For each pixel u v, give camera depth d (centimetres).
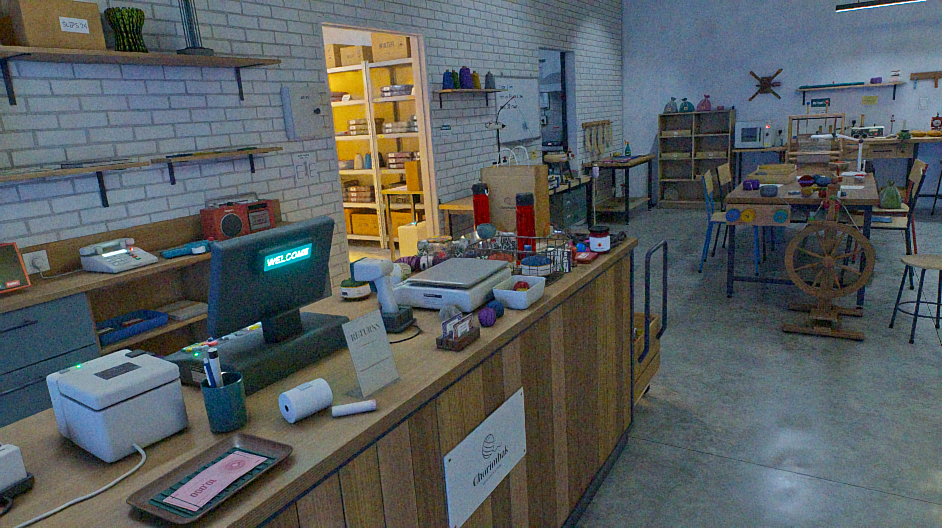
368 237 695.2
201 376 124.8
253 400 119.1
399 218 669.5
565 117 718.9
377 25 405.9
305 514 97.6
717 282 476.8
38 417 118.2
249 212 300.9
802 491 220.4
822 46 714.3
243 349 128.2
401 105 681.9
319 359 137.3
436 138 473.0
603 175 807.6
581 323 198.7
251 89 324.0
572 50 690.1
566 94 713.1
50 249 245.0
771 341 355.9
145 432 102.5
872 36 687.5
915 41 668.9
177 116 289.3
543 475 180.2
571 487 201.3
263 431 106.6
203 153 290.0
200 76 298.1
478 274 167.1
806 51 723.7
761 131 728.3
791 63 734.5
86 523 84.4
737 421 270.9
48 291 218.7
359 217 701.8
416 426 122.3
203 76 299.6
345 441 101.4
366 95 704.3
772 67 745.9
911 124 688.2
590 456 216.1
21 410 211.5
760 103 762.1
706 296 444.9
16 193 235.2
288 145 348.0
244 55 319.1
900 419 263.4
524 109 594.8
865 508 209.2
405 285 168.6
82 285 224.4
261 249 121.4
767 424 266.8
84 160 255.5
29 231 239.9
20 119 234.7
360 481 108.4
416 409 120.5
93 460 100.9
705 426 268.6
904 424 259.3
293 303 137.4
